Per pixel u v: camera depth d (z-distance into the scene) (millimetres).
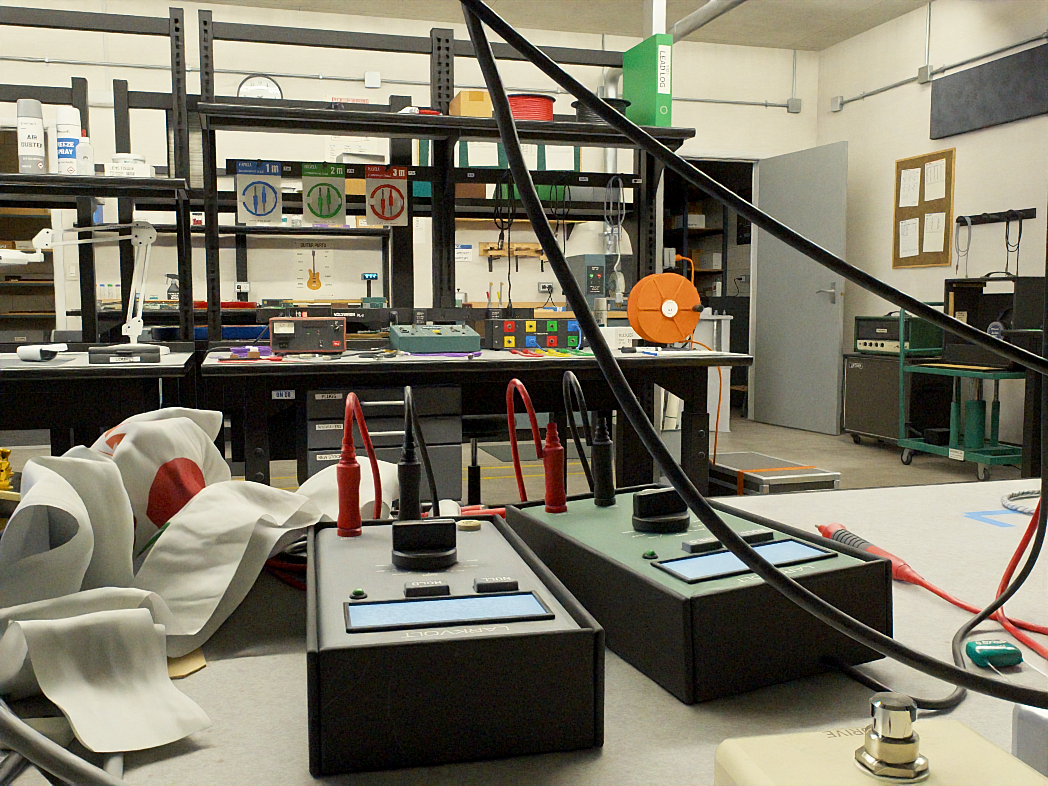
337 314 3189
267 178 3104
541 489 4974
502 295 7196
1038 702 259
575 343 3194
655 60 3179
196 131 3205
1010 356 216
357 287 6901
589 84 7235
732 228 9133
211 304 3124
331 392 2611
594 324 289
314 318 2898
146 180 2732
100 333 5841
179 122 3094
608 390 3441
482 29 291
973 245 6170
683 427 2979
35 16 2922
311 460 2613
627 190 7390
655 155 216
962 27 6210
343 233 6579
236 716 351
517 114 3122
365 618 333
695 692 359
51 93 3018
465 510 661
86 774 192
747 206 215
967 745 242
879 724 228
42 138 2732
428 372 2705
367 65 6785
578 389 511
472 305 6838
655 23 3528
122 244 3101
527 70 7098
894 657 270
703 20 5688
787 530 444
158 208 3367
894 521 665
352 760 305
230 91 6555
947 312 5580
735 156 7597
